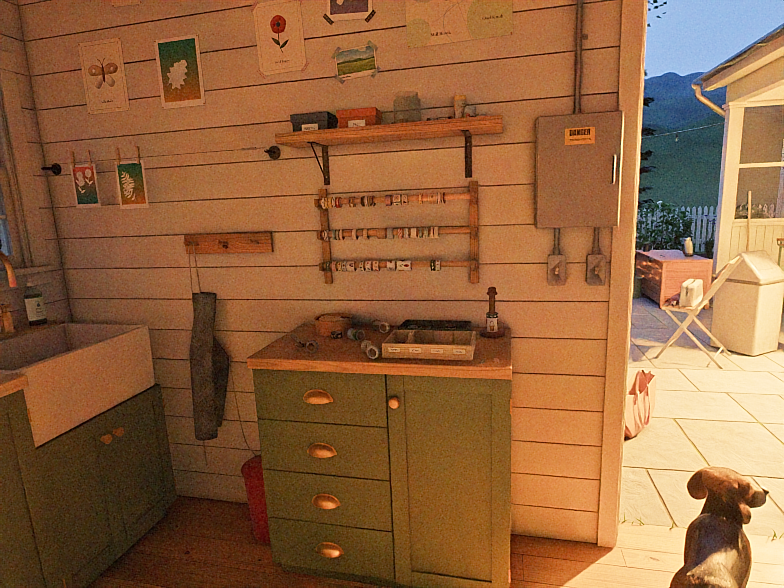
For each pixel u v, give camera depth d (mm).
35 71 2030
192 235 1992
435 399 1460
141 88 1933
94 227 2117
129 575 1812
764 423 2790
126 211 2063
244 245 1946
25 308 2034
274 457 1628
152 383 1998
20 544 1414
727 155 5292
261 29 1773
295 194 1873
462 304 1808
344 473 1578
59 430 1579
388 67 1699
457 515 1521
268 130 1846
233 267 1999
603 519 1833
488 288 1652
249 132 1865
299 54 1760
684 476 2296
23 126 2000
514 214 1700
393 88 1709
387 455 1528
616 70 1540
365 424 1524
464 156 1700
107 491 1767
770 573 1690
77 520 1649
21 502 1417
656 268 5794
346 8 1690
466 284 1789
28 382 1409
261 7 1757
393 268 1756
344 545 1635
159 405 2034
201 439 1989
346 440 1551
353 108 1756
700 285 3854
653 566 1749
